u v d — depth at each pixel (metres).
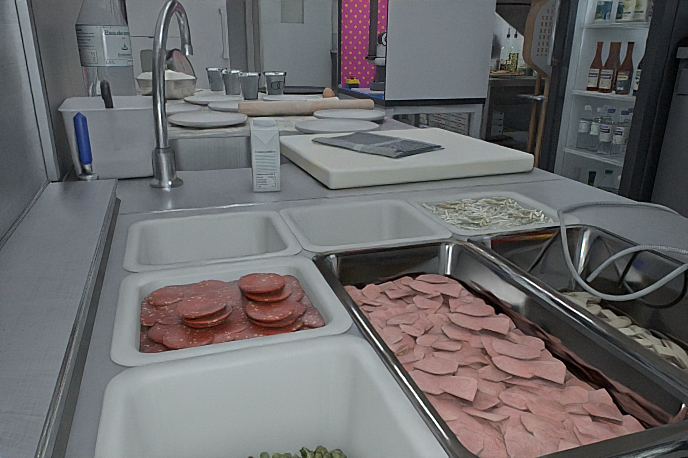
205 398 0.367
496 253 0.558
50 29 0.853
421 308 0.512
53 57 0.853
